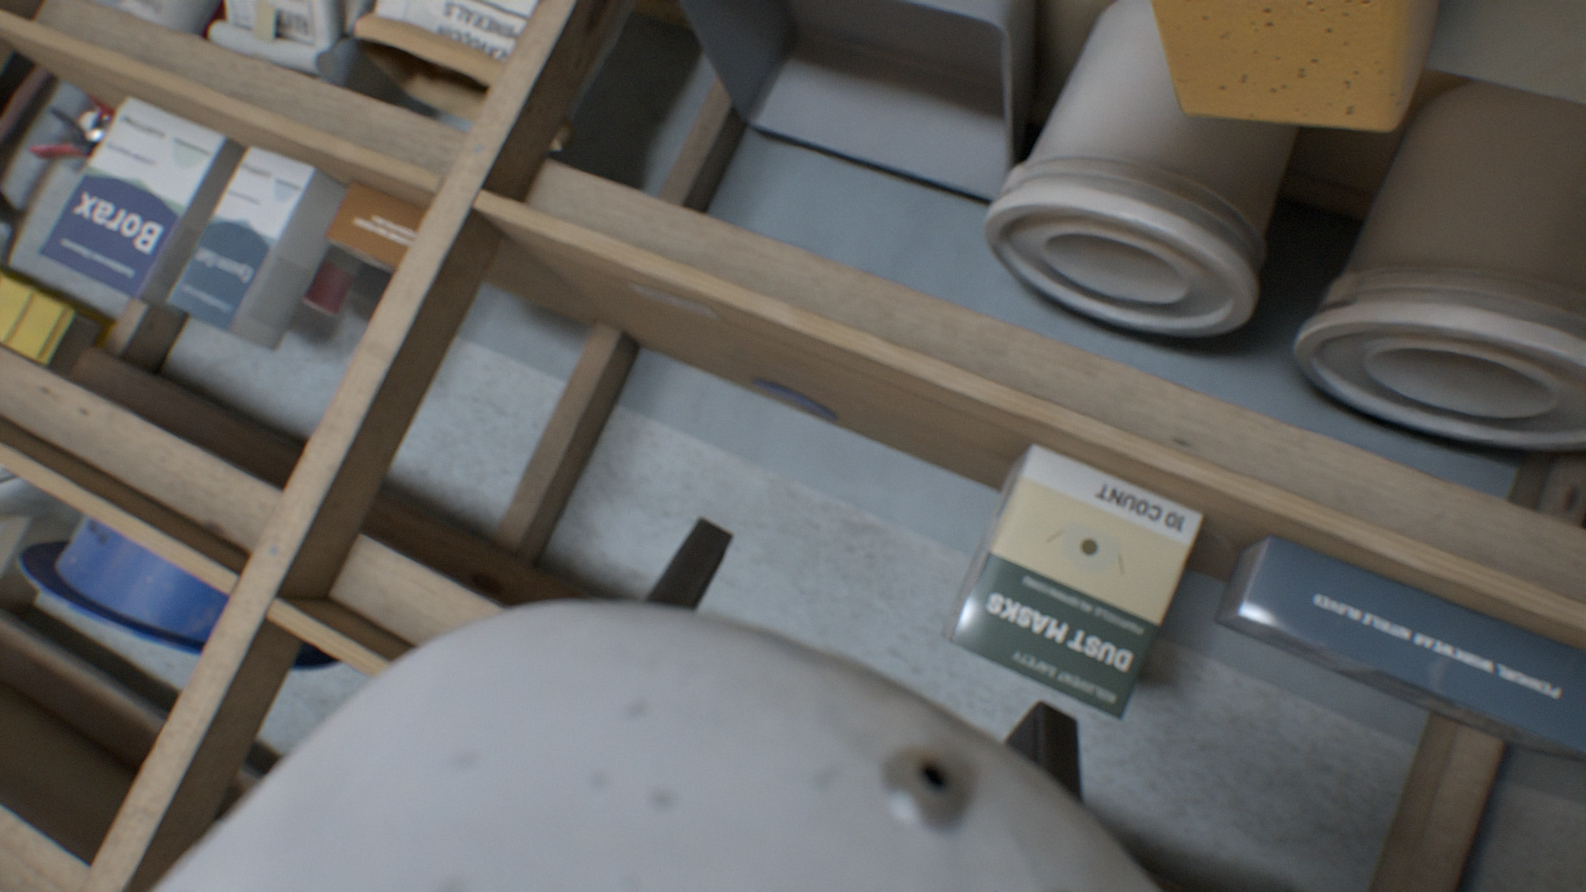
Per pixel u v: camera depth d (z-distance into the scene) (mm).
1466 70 383
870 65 1148
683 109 1267
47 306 1311
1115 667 708
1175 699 993
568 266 877
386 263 905
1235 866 949
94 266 1004
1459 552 652
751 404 1159
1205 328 901
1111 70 829
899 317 772
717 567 94
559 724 54
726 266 813
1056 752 90
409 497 1229
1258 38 347
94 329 1340
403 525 1125
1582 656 617
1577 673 616
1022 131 1048
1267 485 628
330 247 1108
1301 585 671
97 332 1345
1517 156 734
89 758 1109
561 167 869
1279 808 952
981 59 1065
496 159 812
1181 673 997
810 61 1171
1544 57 362
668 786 51
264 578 769
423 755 53
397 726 56
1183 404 711
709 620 67
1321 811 943
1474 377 780
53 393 936
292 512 777
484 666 61
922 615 1065
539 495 1118
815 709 59
